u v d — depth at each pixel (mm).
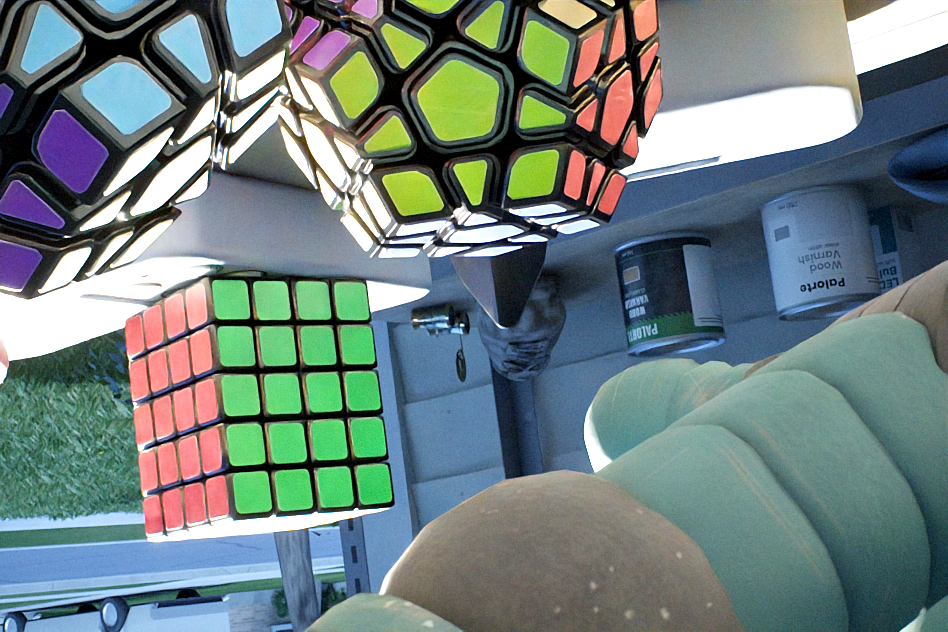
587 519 84
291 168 506
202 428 508
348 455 519
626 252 1726
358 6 294
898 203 1713
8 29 186
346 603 86
